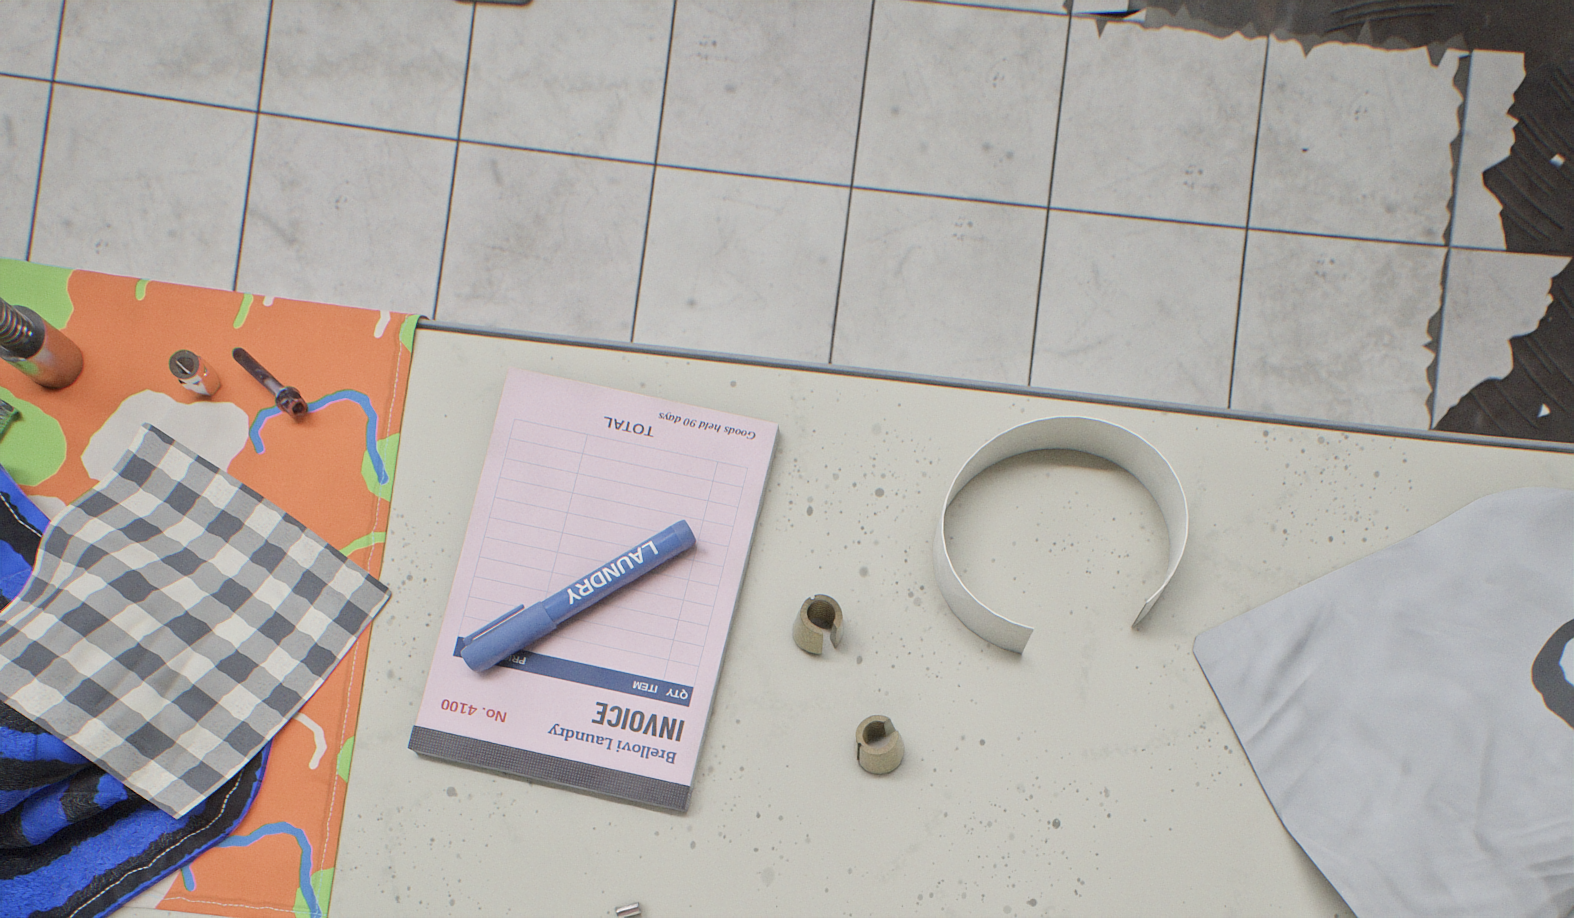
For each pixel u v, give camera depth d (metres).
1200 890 0.452
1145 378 1.402
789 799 0.457
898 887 0.453
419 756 0.460
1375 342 1.403
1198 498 0.464
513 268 1.422
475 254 1.424
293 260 1.426
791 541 0.465
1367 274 1.410
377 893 0.455
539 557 0.457
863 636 0.461
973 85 1.434
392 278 1.423
